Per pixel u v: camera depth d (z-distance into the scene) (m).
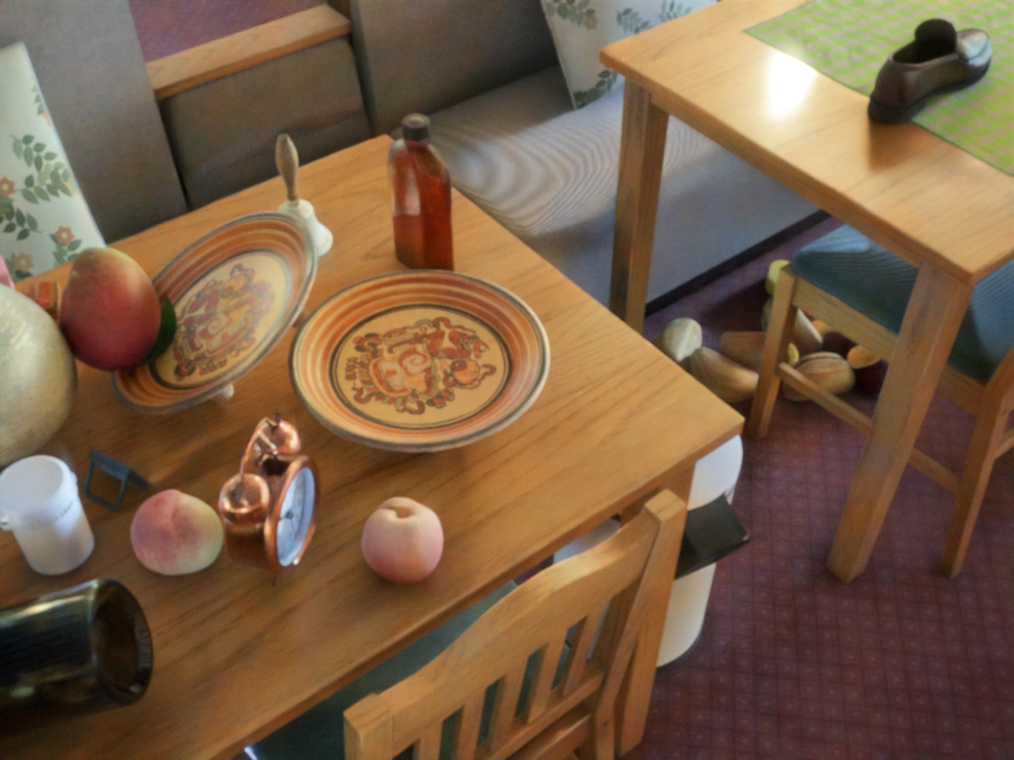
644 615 1.188
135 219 1.998
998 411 1.733
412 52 2.190
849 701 1.823
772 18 1.901
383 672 1.337
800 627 1.922
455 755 1.121
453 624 1.386
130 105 1.895
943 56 1.662
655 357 1.317
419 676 0.924
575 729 1.346
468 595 1.087
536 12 2.326
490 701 1.323
